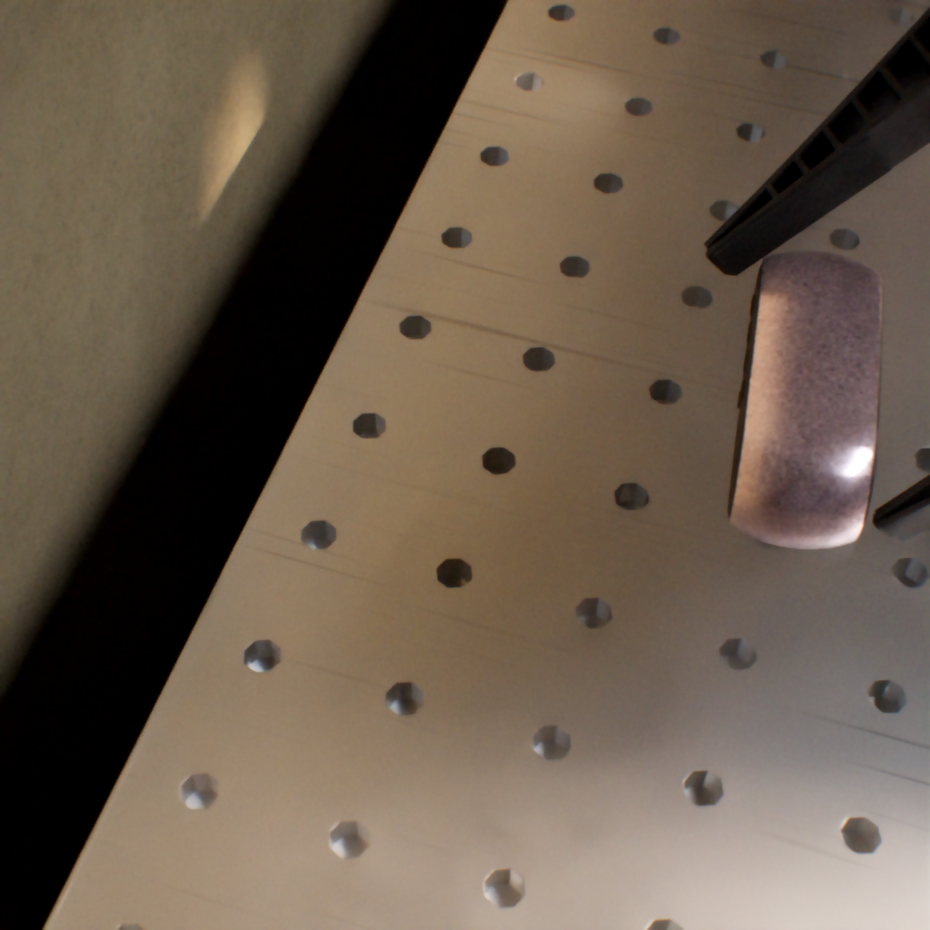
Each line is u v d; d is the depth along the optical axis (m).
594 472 0.561
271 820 0.480
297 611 0.524
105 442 0.706
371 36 0.937
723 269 0.445
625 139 0.666
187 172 0.716
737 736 0.500
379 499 0.552
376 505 0.550
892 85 0.414
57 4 0.559
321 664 0.512
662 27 0.711
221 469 0.876
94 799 0.815
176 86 0.679
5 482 0.619
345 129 0.935
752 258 0.444
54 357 0.632
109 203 0.644
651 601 0.529
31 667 0.691
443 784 0.488
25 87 0.553
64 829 0.784
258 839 0.476
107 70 0.611
